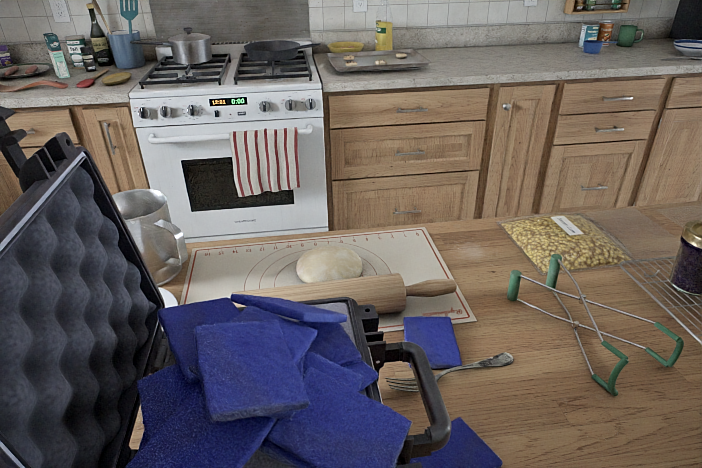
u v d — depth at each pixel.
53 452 0.321
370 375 0.463
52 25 2.322
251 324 0.423
